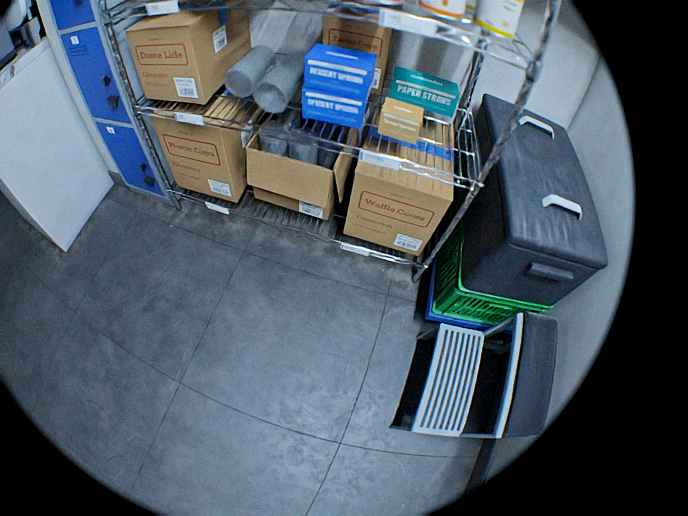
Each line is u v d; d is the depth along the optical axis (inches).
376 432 31.22
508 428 17.20
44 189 41.06
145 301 43.74
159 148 46.65
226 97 36.02
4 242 49.32
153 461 27.40
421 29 18.19
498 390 31.32
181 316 42.50
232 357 38.86
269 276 46.78
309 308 43.45
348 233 43.74
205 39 30.41
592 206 21.68
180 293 44.86
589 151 25.49
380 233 40.92
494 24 16.90
